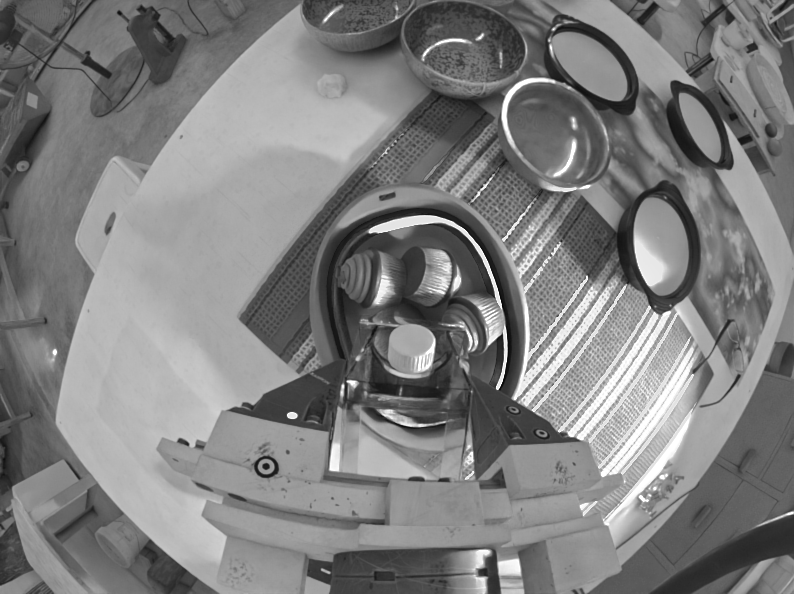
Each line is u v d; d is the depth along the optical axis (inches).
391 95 13.96
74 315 47.55
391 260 12.06
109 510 39.09
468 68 13.17
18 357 49.07
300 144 14.14
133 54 44.41
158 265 14.50
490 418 5.11
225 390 14.63
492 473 4.49
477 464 5.15
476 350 11.90
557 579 2.29
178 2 44.55
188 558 15.32
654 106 13.51
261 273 14.38
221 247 14.38
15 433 50.83
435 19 12.18
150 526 15.30
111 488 15.30
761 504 17.19
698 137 12.54
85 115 46.00
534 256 13.95
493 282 12.66
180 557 15.35
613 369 14.04
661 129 13.56
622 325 13.95
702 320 13.90
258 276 14.39
